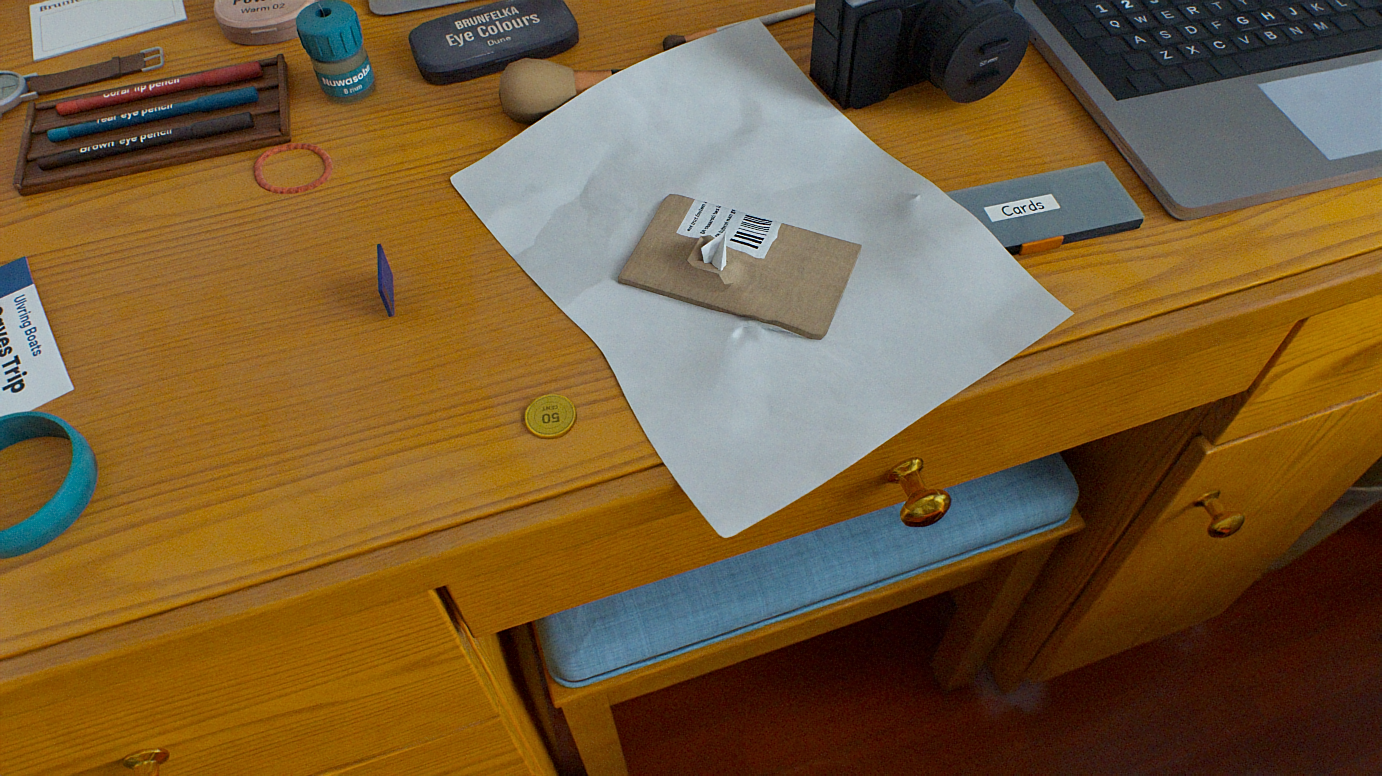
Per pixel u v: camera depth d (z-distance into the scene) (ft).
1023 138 1.904
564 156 1.864
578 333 1.636
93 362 1.615
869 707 3.723
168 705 1.563
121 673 1.367
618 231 1.765
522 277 1.710
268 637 1.422
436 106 1.984
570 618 2.368
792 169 1.855
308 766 1.935
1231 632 3.869
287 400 1.565
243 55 2.096
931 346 1.608
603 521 1.479
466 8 2.181
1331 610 3.913
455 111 1.974
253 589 1.377
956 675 3.588
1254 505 2.687
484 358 1.609
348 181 1.859
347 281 1.711
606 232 1.764
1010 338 1.609
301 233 1.781
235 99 1.942
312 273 1.723
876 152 1.871
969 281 1.663
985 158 1.872
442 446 1.511
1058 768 3.579
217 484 1.476
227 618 1.355
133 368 1.607
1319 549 4.071
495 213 1.799
